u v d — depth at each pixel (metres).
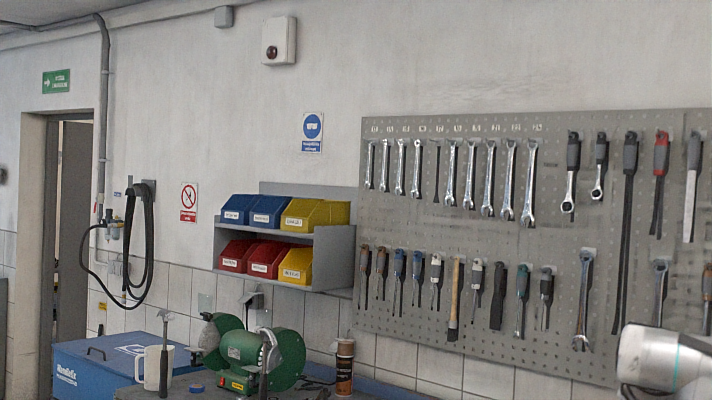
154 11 3.693
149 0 3.789
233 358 2.689
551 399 2.271
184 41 3.590
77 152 5.044
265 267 2.804
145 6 3.826
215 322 2.789
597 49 2.181
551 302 2.251
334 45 2.908
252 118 3.242
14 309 4.860
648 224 2.055
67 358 3.161
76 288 5.097
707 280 1.911
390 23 2.716
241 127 3.292
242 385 2.621
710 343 1.109
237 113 3.312
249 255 2.934
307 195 2.996
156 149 3.748
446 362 2.535
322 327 2.940
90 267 4.191
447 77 2.543
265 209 2.934
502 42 2.398
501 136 2.373
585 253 2.146
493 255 2.390
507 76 2.385
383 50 2.738
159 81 3.734
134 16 3.818
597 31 2.182
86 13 4.188
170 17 3.630
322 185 2.939
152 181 3.754
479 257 2.423
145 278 3.682
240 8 3.303
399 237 2.653
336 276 2.734
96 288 4.141
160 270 3.713
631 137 2.087
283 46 3.018
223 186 3.377
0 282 4.882
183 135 3.591
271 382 2.553
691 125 1.980
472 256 2.444
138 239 3.856
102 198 4.010
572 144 2.169
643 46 2.090
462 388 2.492
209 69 3.454
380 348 2.735
